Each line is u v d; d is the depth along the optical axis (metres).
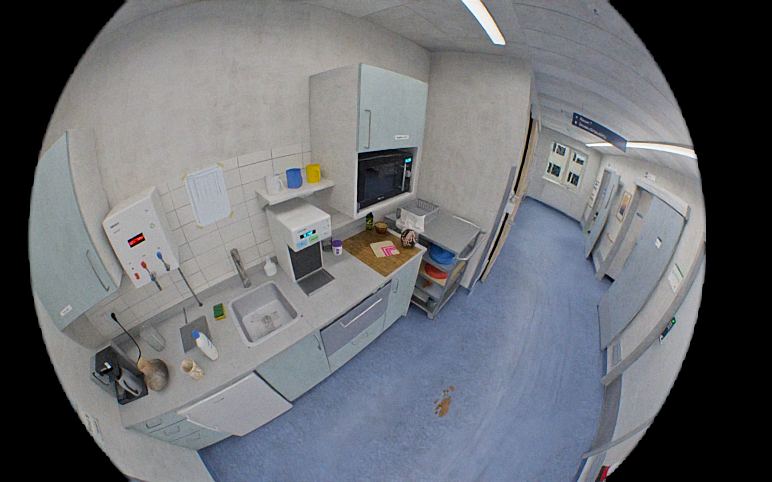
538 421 0.919
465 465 0.788
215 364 0.711
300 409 1.235
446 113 1.699
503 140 1.432
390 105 0.927
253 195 1.062
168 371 0.549
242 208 1.043
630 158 1.453
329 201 1.258
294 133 1.075
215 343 0.806
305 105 1.029
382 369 1.600
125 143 0.403
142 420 0.266
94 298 0.275
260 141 0.954
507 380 1.378
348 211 1.156
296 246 0.974
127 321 0.596
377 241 1.646
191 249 0.885
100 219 0.339
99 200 0.334
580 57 0.410
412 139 1.175
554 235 3.747
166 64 0.371
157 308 0.778
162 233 0.590
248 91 0.764
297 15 0.649
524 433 0.874
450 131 1.759
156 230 0.563
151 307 0.742
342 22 0.834
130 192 0.515
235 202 0.997
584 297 2.090
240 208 1.034
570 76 0.736
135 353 0.550
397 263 1.433
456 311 2.141
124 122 0.350
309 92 1.000
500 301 2.230
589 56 0.329
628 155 1.435
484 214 1.848
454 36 0.976
